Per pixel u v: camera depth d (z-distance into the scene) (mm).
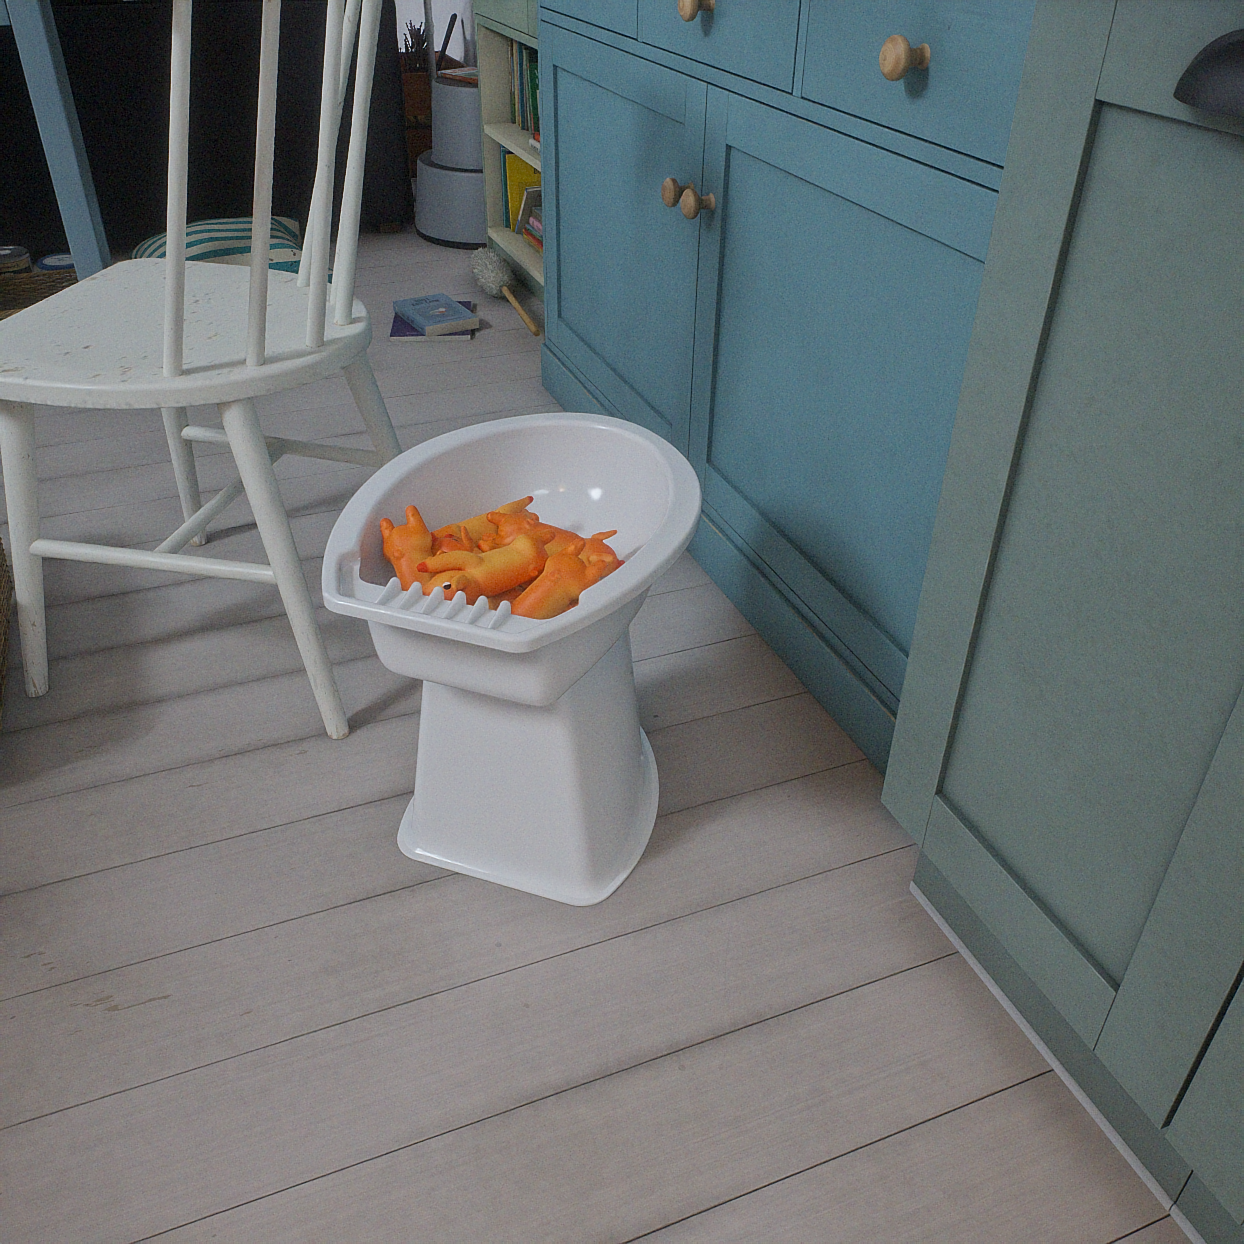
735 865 1234
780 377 1422
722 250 1493
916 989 1102
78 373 1203
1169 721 742
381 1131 975
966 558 896
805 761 1377
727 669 1530
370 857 1239
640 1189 935
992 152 978
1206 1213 885
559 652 972
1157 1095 814
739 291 1478
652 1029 1062
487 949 1137
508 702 1105
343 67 1305
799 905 1189
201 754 1376
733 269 1481
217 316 1367
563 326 2150
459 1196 929
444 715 1142
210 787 1328
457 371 2388
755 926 1165
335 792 1323
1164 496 708
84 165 2687
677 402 1719
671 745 1399
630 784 1229
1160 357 689
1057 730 848
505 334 2573
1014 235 773
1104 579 771
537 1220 913
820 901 1193
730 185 1443
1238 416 646
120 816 1287
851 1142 971
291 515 1868
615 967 1120
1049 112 721
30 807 1297
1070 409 768
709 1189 936
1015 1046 1051
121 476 1977
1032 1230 910
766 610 1558
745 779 1349
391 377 2358
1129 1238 906
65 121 2197
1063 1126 985
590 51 1759
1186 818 745
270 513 1272
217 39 2787
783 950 1140
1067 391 767
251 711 1445
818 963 1127
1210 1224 883
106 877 1211
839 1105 999
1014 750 901
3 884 1201
